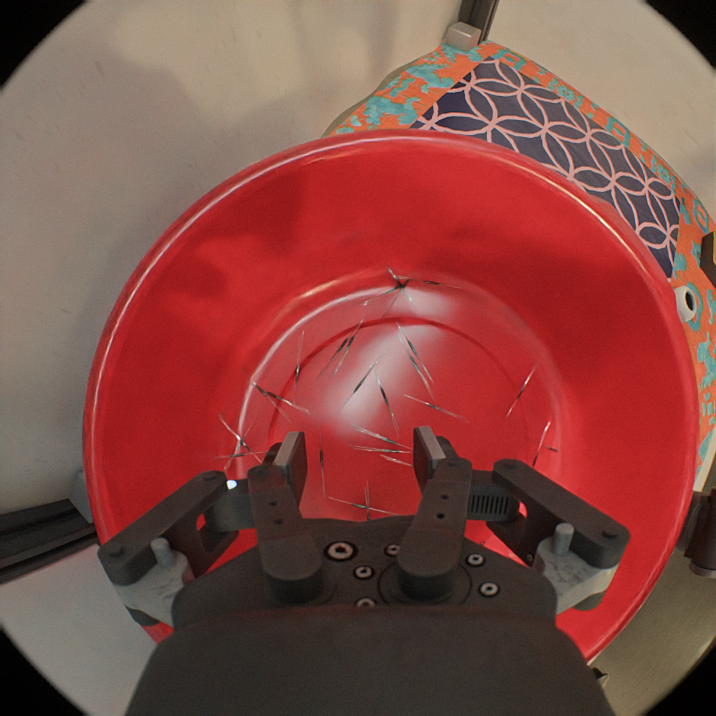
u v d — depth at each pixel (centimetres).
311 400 28.9
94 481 14.6
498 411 28.9
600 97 33.5
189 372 23.1
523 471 10.6
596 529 6.9
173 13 9.1
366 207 22.4
